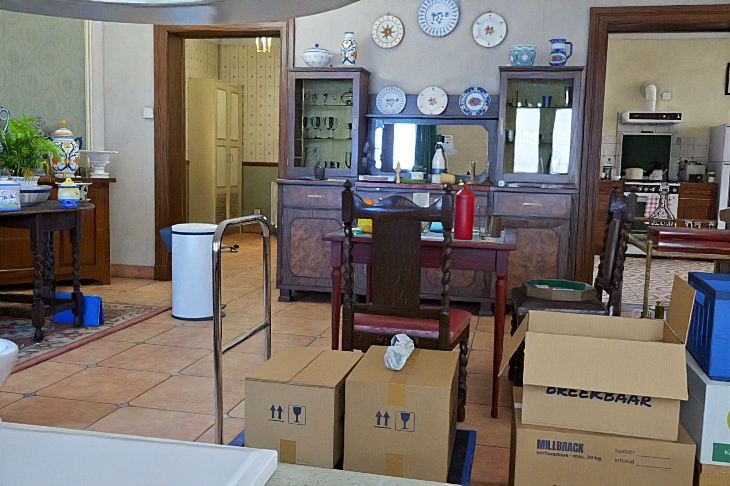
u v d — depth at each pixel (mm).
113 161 5848
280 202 5025
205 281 4433
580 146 5023
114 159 5844
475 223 4736
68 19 5585
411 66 5228
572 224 4598
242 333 4142
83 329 4065
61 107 5623
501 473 2342
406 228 2361
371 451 1914
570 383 1786
